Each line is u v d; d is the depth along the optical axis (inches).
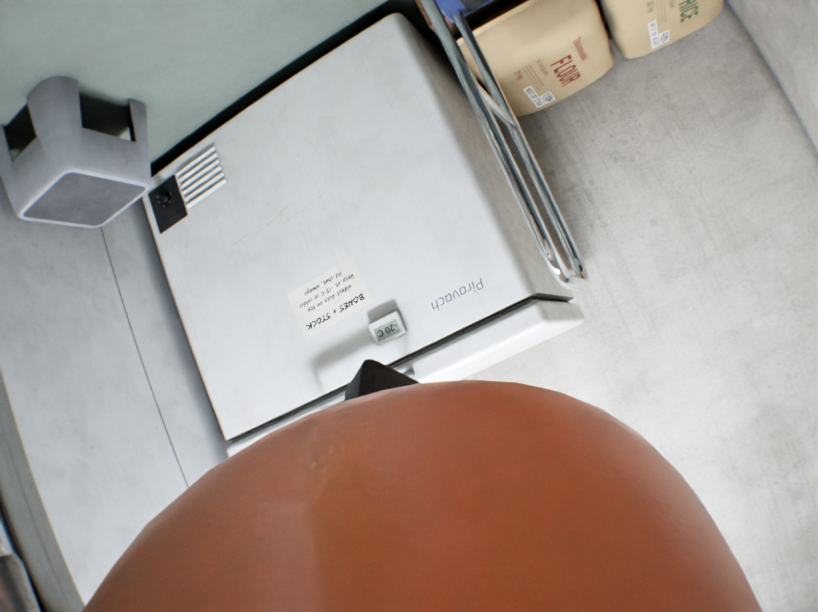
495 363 81.86
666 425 80.39
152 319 70.17
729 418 77.72
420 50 63.89
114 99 60.03
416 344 62.41
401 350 62.91
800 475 74.25
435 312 61.84
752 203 77.15
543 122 86.31
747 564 76.04
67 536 48.23
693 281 79.62
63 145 51.88
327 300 65.61
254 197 68.80
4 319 51.86
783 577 74.19
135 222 74.23
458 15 59.17
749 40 76.95
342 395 64.74
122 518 54.56
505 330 59.35
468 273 60.84
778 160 75.96
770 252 76.34
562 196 85.37
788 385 75.25
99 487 53.89
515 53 65.32
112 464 56.49
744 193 77.50
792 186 75.35
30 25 44.37
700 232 79.39
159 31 54.06
